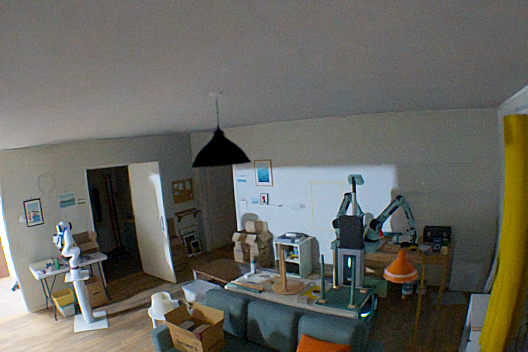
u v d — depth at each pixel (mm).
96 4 522
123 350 2991
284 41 977
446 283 3818
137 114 2419
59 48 701
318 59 1235
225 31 839
